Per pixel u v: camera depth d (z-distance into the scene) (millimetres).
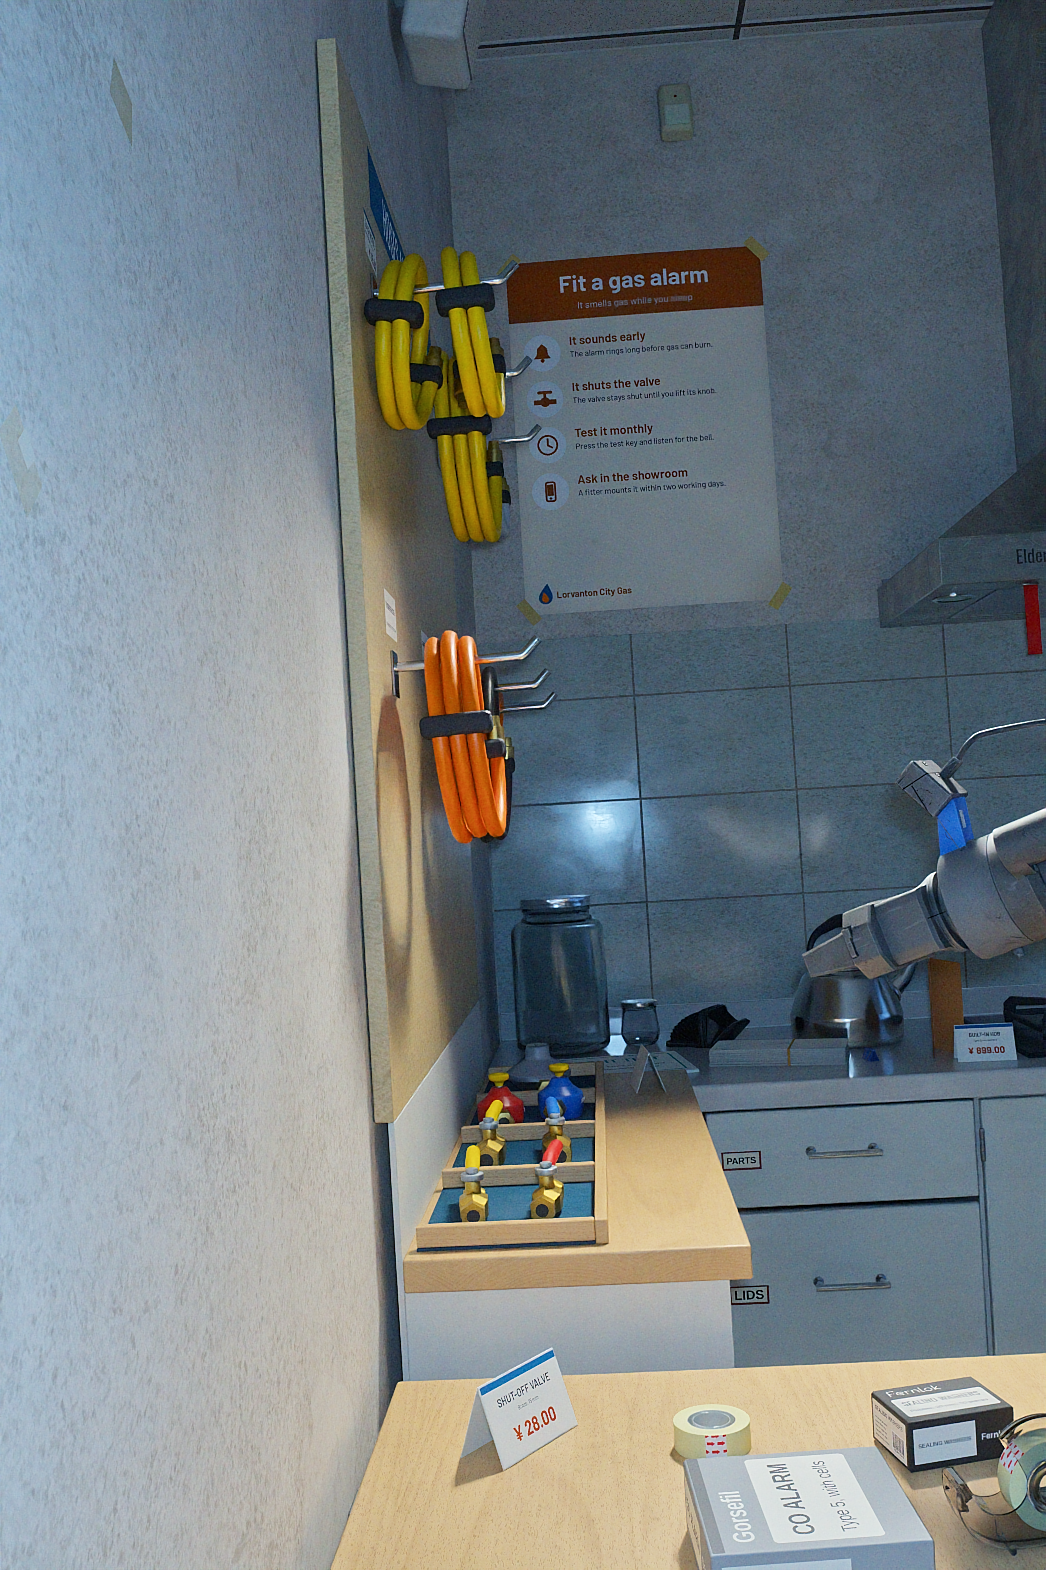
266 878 920
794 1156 2175
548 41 2760
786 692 2765
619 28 2737
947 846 1100
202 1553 692
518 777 2788
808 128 2799
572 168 2821
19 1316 501
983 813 2739
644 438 2799
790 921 2753
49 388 585
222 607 848
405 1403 1134
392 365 1367
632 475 2798
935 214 2781
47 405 582
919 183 2784
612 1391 1135
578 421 2806
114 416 667
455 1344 1253
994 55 2711
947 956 2736
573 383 2808
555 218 2821
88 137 650
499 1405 1023
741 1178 2178
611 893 2773
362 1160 1203
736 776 2766
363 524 1291
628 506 2797
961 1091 2147
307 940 1035
